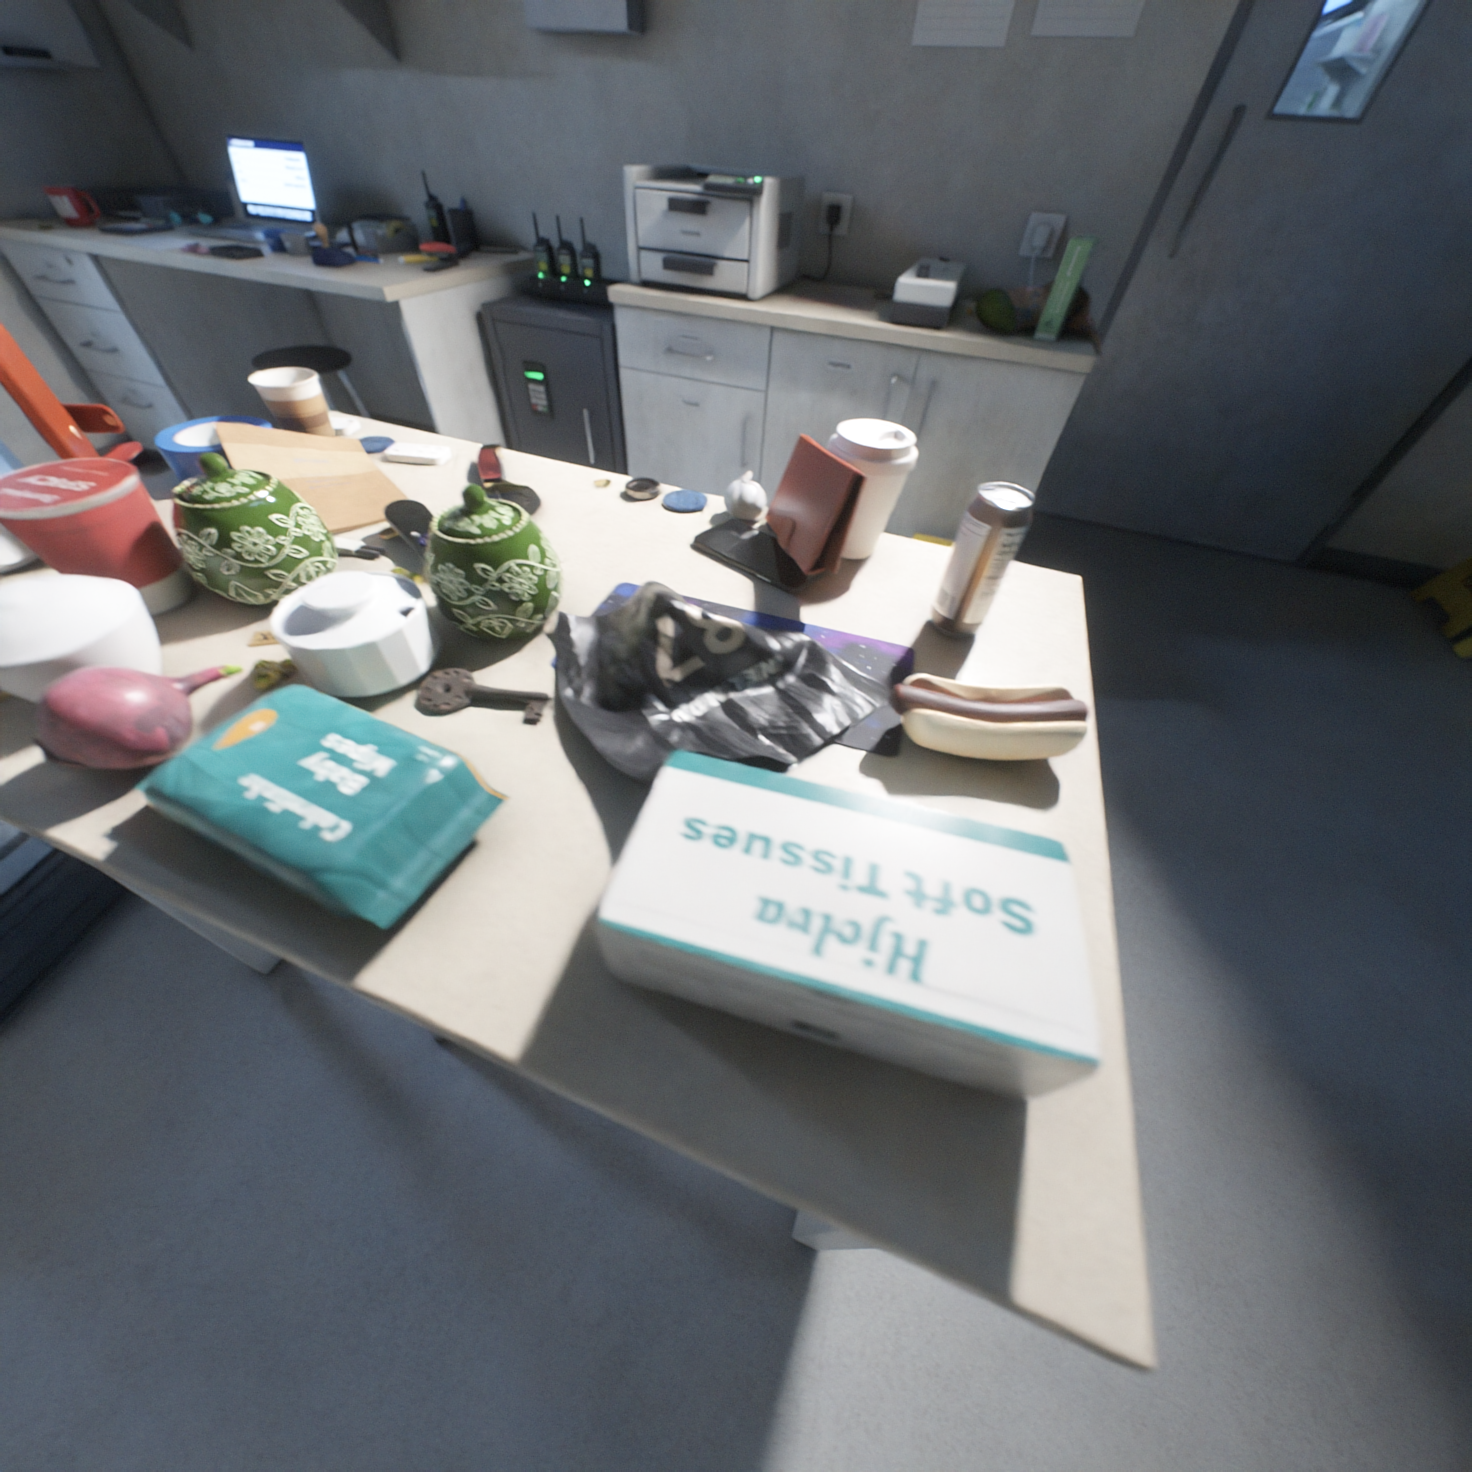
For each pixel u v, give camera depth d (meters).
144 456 2.292
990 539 0.469
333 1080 0.883
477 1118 0.859
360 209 2.006
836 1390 0.691
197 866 0.349
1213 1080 0.945
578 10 1.412
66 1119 0.833
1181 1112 0.911
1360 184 1.550
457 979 0.312
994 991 0.251
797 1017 0.279
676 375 1.572
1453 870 1.257
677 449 1.718
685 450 1.711
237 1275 0.732
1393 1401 0.708
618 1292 0.739
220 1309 0.711
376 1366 0.685
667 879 0.281
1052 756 0.421
